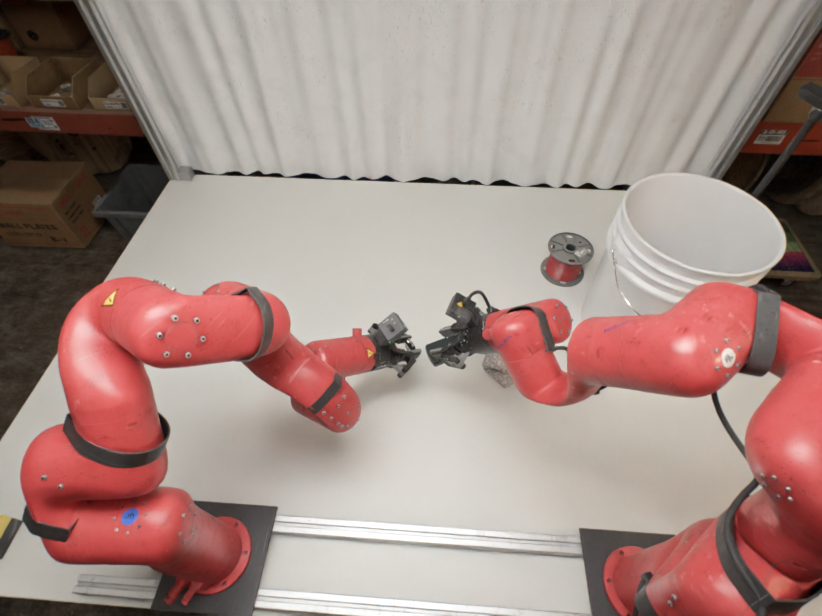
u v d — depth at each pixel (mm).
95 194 2399
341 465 949
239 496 911
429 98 1328
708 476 931
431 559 840
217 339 510
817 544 368
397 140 1426
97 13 1150
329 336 1152
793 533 394
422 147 1466
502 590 809
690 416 1013
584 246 1216
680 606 476
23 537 867
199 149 1505
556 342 701
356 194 1505
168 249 1349
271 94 1336
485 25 1161
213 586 776
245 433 993
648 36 1154
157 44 1238
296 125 1436
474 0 1110
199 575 708
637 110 1301
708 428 995
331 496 910
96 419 496
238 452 967
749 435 383
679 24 1125
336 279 1272
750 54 1176
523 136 1396
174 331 470
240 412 1024
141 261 1319
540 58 1209
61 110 1700
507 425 1002
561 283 1250
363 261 1314
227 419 1014
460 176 1537
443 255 1328
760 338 420
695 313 431
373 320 1182
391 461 954
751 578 416
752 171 2199
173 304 471
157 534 562
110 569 833
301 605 772
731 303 433
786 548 414
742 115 1265
